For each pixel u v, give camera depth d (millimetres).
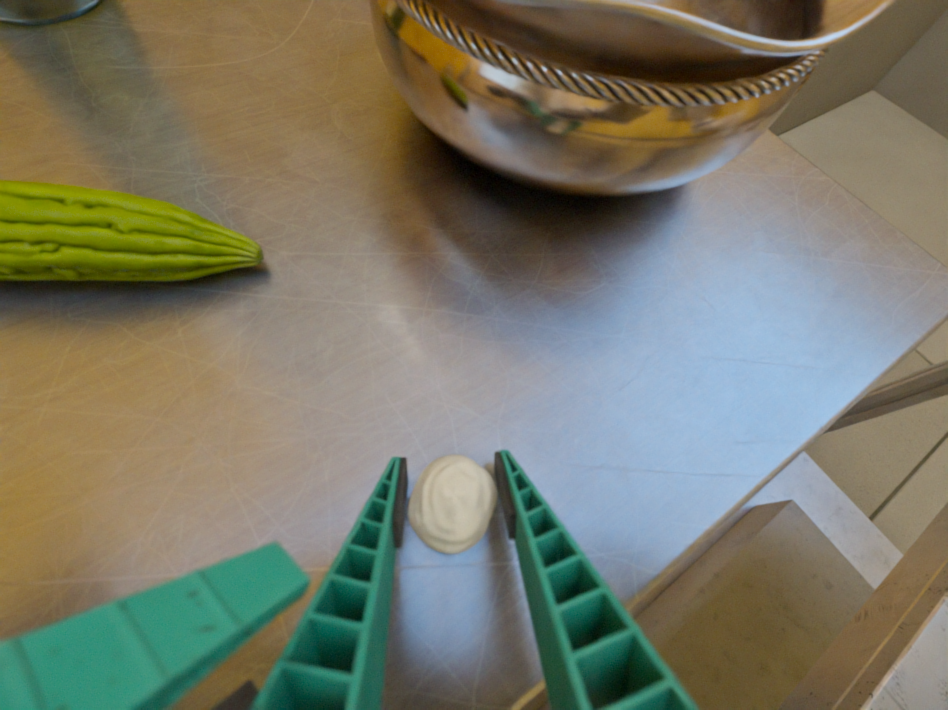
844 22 135
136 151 207
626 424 168
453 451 156
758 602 697
